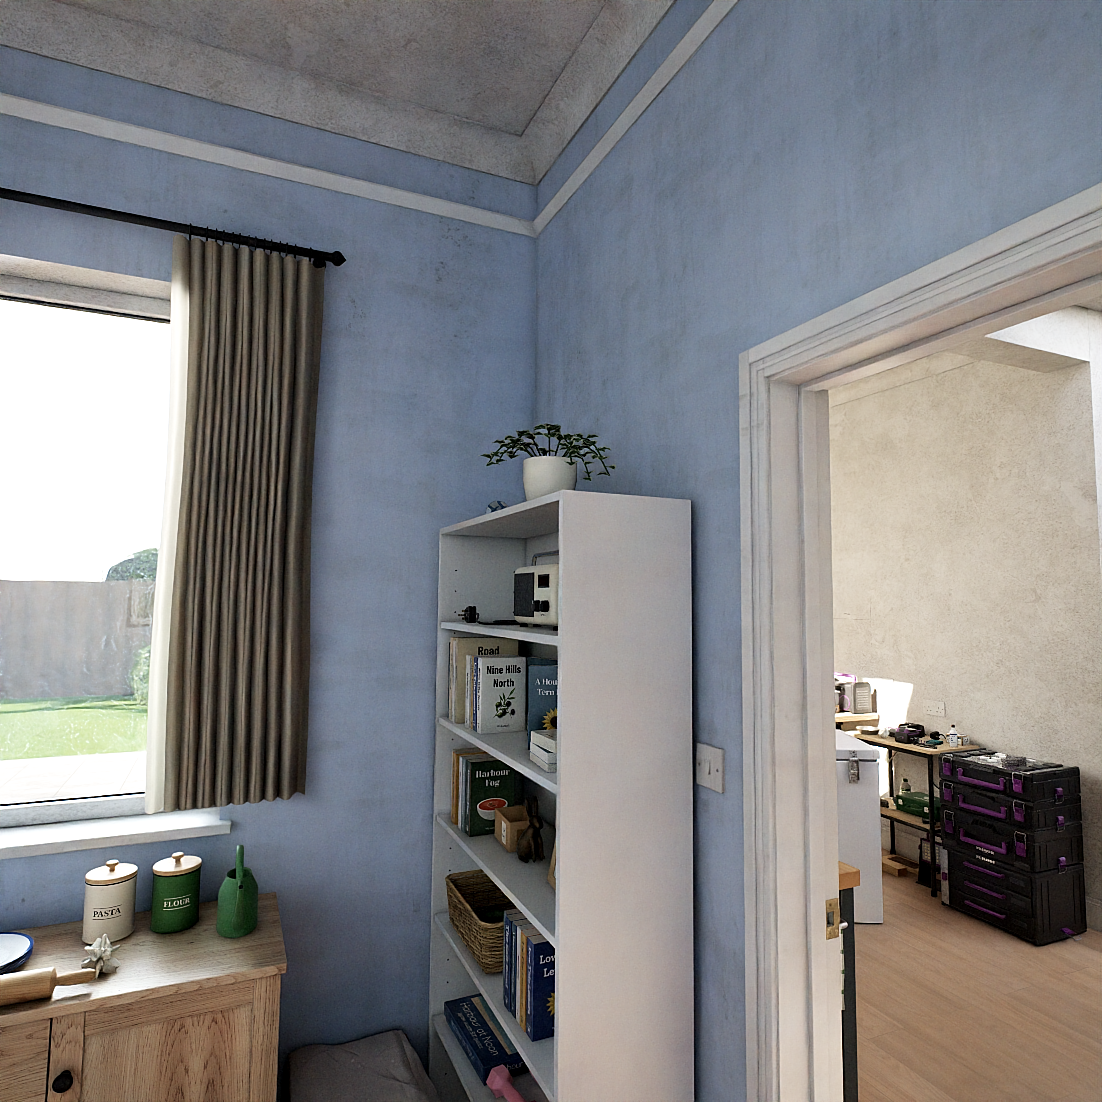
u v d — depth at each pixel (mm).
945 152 1026
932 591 4407
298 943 2001
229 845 1947
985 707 4070
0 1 1815
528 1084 1795
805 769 1310
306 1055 1893
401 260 2255
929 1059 2497
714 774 1435
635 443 1788
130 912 1704
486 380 2345
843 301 1189
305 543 2050
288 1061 1898
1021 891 3391
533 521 1808
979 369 4187
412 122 2252
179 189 2007
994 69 963
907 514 4593
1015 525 3957
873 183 1142
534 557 1844
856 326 1141
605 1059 1352
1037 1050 2554
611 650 1416
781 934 1268
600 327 1989
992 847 3512
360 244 2205
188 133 2026
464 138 2324
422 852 2157
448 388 2290
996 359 3626
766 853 1284
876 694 4754
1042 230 878
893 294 1075
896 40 1112
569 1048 1324
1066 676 3684
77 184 1906
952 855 3717
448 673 2152
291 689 1946
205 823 1913
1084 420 3656
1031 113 915
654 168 1759
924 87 1062
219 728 1880
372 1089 1798
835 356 1208
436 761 2145
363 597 2137
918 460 4535
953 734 4032
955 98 1015
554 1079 1323
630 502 1456
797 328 1257
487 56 2005
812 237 1260
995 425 4084
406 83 2114
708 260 1539
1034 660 3834
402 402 2225
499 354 2369
